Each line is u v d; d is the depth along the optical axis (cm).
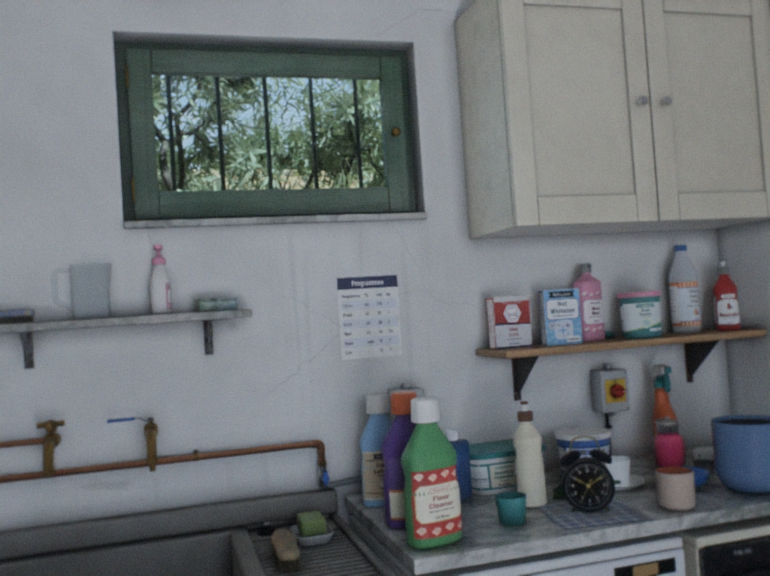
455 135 217.1
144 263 192.1
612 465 187.8
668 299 234.1
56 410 184.8
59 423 177.3
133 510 188.5
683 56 204.8
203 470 193.6
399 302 210.2
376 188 214.1
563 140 193.5
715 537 163.7
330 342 204.3
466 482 187.0
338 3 209.4
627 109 199.2
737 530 165.8
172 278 193.8
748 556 165.5
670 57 203.7
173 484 191.4
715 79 207.3
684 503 165.0
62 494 184.3
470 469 189.1
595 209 194.4
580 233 222.8
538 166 191.2
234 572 179.9
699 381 235.8
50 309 185.5
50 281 185.8
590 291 215.0
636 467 210.1
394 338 209.1
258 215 204.6
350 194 211.9
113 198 190.7
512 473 192.4
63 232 187.1
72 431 185.6
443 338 213.2
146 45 201.5
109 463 187.5
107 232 190.0
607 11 198.9
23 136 185.7
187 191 199.8
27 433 182.8
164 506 190.6
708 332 220.3
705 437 235.4
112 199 190.7
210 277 196.4
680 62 204.5
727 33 209.2
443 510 152.4
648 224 208.2
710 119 206.3
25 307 184.0
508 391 217.9
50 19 188.7
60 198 187.3
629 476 188.6
